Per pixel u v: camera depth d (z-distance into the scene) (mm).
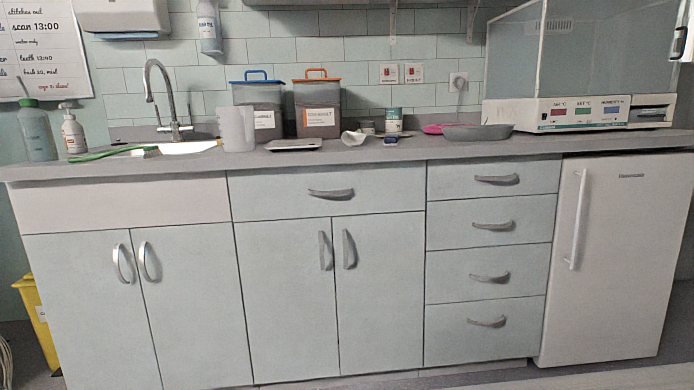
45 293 1085
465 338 1273
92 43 1410
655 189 1190
